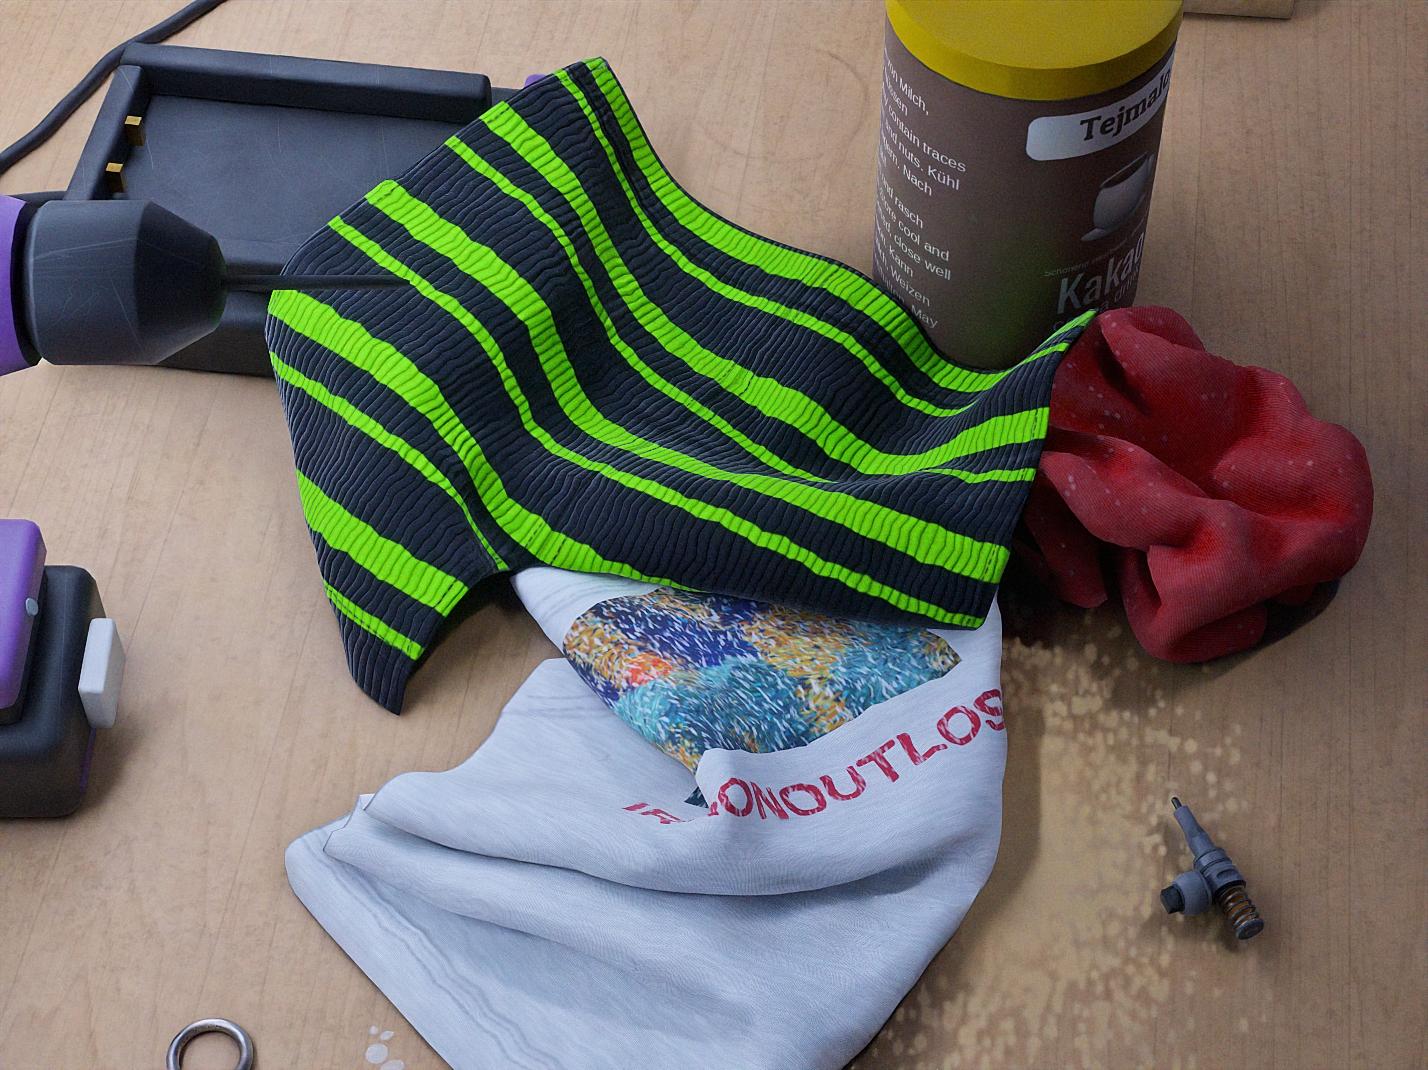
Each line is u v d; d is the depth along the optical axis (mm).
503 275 917
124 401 947
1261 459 888
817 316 944
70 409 945
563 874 803
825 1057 771
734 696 842
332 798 845
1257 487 887
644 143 997
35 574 821
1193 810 840
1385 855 830
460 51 1057
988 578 847
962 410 924
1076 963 806
